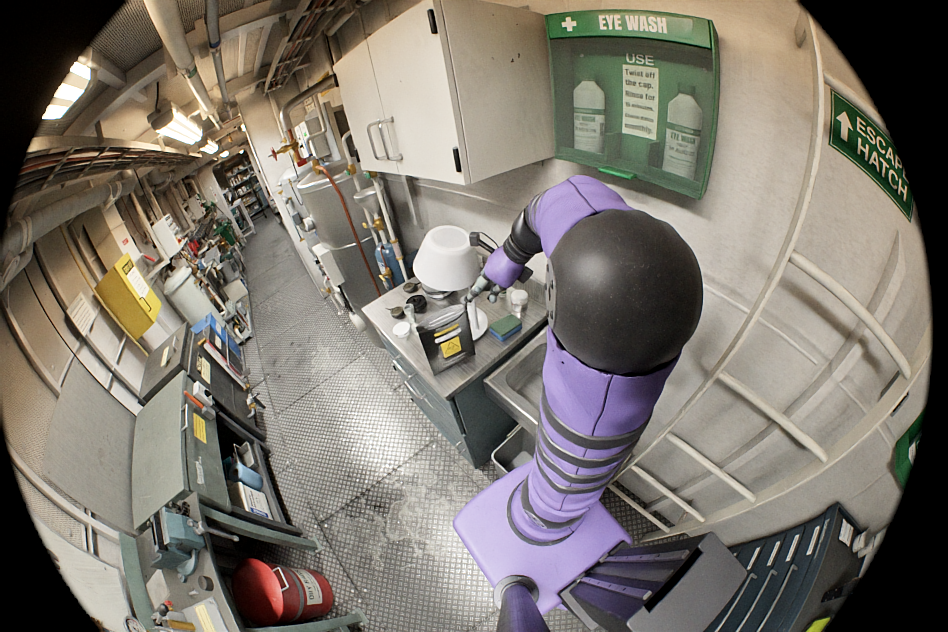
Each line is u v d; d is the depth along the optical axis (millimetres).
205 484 767
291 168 1773
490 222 1011
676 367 687
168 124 610
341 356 2253
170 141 1256
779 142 202
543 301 1015
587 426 174
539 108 521
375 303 1181
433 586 1053
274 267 3803
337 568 1127
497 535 489
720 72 212
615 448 180
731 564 140
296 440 1739
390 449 1639
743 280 414
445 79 373
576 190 190
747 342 460
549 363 189
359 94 578
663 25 190
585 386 153
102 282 804
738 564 135
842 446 158
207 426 1054
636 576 229
